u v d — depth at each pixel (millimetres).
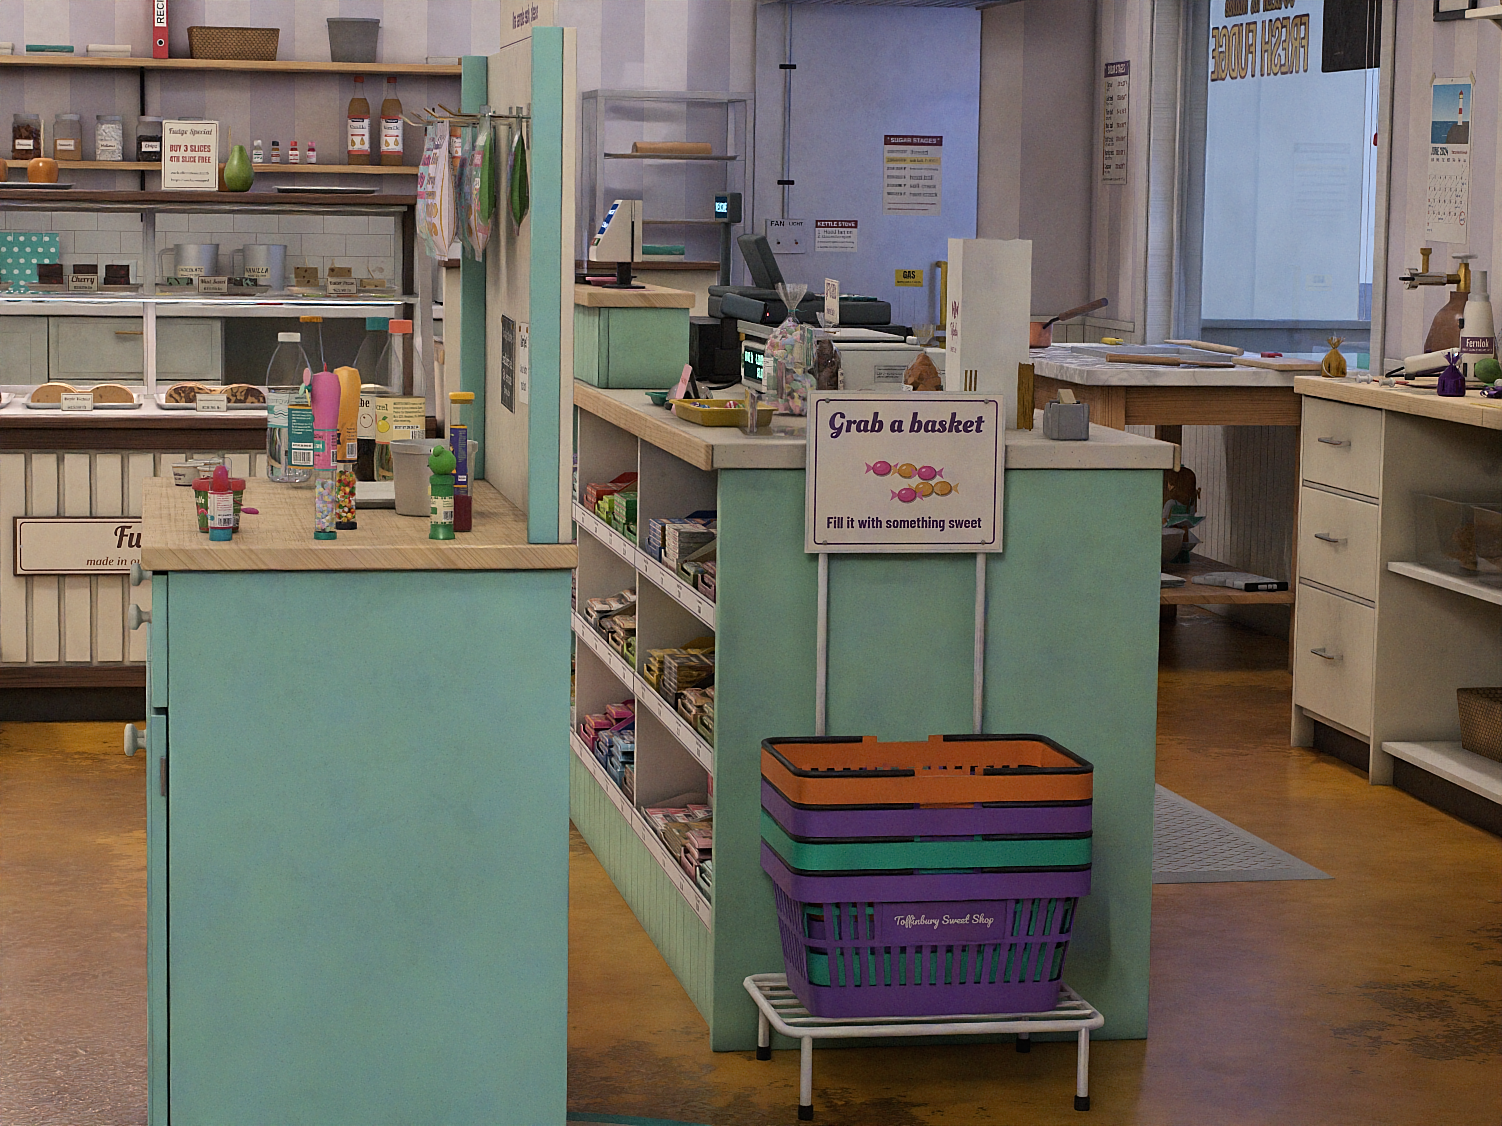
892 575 5055
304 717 3871
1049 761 4984
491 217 3948
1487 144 8464
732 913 5069
